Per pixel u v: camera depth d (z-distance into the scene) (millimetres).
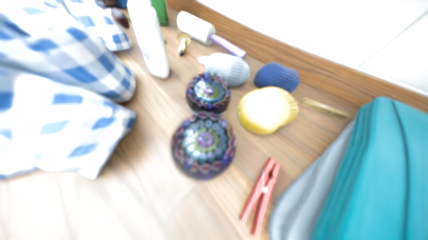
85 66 115
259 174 137
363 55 227
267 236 107
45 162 85
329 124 216
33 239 88
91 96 109
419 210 89
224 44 313
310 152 170
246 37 337
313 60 264
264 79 225
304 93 271
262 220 104
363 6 206
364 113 186
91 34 124
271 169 133
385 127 149
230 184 125
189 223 102
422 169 116
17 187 102
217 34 400
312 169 142
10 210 94
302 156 163
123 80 149
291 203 117
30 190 102
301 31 264
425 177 111
